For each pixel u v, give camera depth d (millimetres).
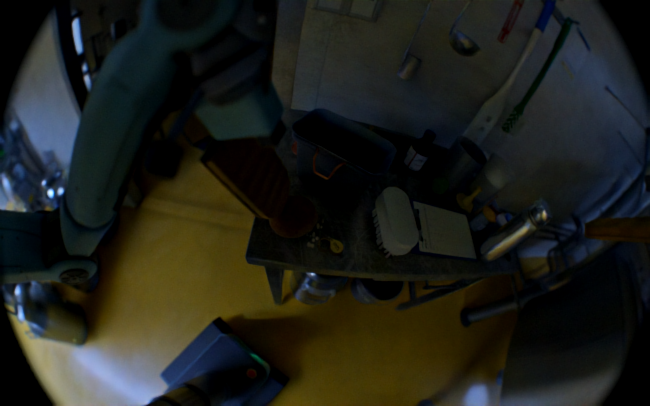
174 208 1280
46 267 70
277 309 1093
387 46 448
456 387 905
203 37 84
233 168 222
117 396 388
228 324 969
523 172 757
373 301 1074
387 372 967
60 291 522
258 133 176
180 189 1380
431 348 1085
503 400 380
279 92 581
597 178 621
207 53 94
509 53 359
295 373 893
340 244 407
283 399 784
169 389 496
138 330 743
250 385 644
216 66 105
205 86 116
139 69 75
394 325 1158
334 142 489
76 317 469
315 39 445
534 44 259
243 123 167
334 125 461
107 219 144
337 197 485
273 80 546
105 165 101
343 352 1014
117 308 750
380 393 879
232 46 99
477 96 519
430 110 600
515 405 308
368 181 397
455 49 370
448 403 828
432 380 944
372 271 404
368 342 1072
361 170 373
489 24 312
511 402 336
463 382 927
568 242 1120
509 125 496
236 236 1292
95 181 101
